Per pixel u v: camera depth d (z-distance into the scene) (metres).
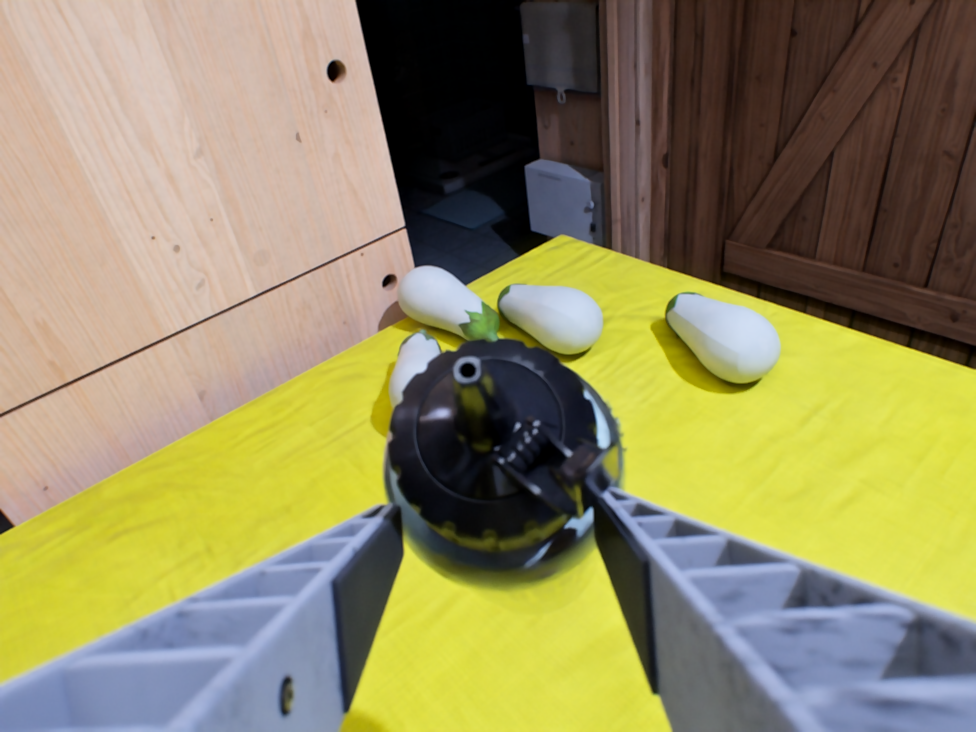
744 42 1.682
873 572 0.495
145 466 0.717
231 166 0.711
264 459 0.699
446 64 3.915
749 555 0.084
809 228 1.793
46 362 0.662
